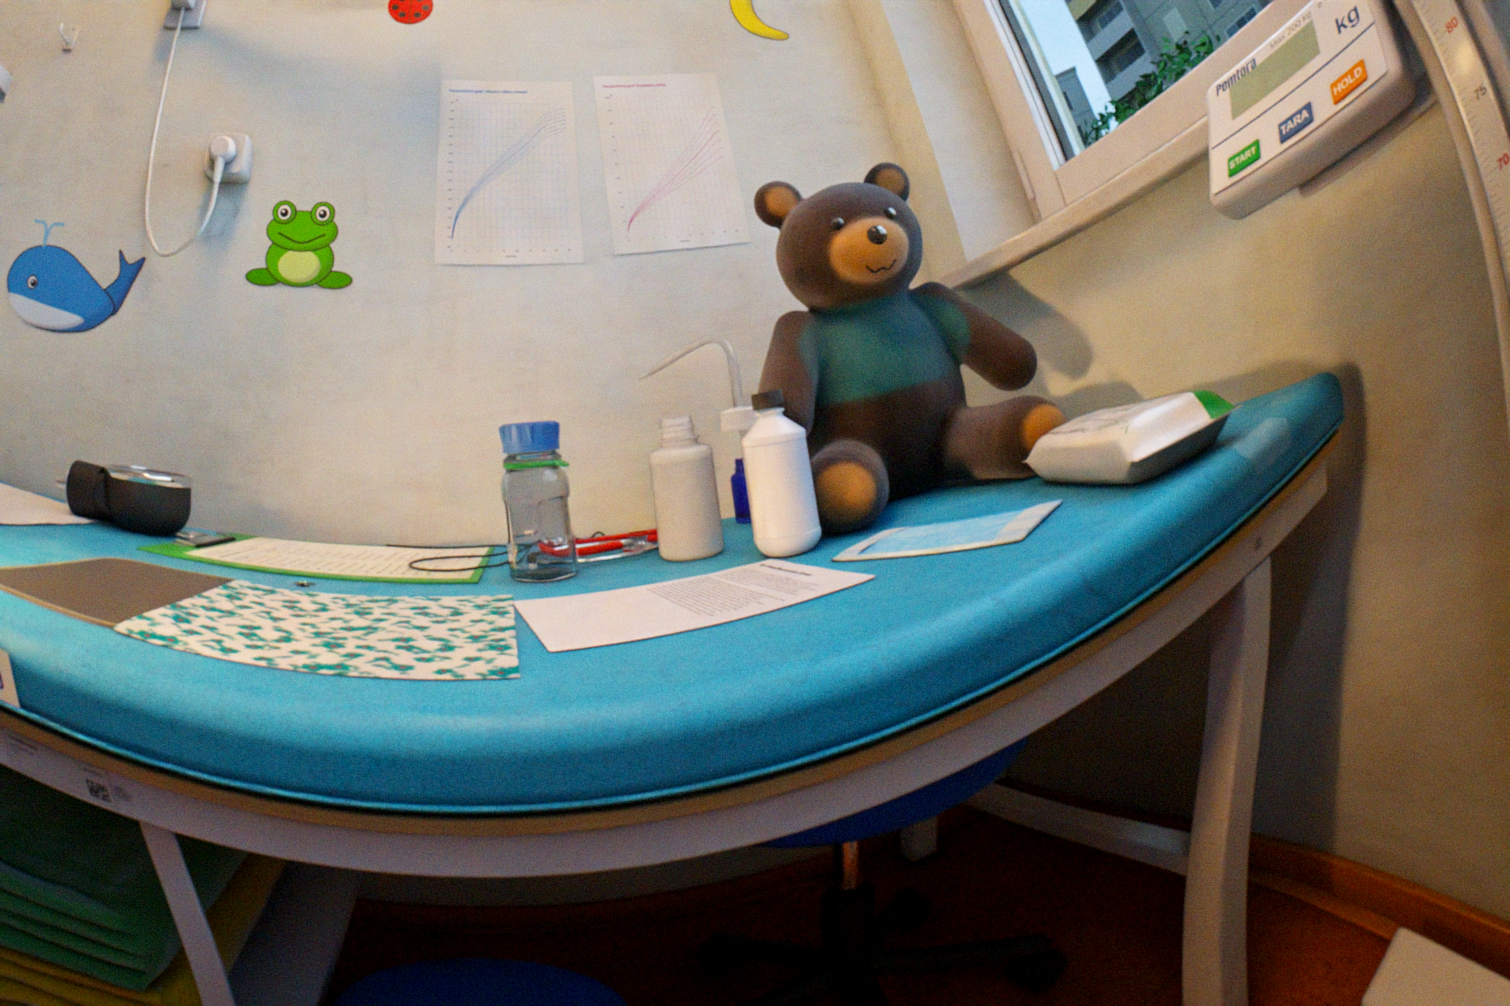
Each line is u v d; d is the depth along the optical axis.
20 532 0.326
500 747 0.170
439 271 0.896
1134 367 0.574
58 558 0.296
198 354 0.760
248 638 0.244
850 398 0.625
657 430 0.809
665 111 1.101
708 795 0.165
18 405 0.640
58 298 0.747
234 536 0.564
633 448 0.790
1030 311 0.761
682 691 0.204
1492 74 0.171
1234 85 0.421
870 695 0.193
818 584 0.337
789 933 0.229
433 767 0.158
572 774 0.164
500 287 0.897
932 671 0.199
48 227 0.803
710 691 0.202
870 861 0.364
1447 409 0.169
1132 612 0.213
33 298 0.735
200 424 0.706
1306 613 0.207
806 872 0.369
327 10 1.114
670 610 0.333
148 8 1.053
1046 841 0.251
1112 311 0.625
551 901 0.336
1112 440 0.341
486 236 0.936
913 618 0.234
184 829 0.102
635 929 0.282
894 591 0.286
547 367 0.841
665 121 1.090
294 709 0.169
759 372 0.872
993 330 0.633
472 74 1.088
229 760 0.136
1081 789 0.312
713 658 0.239
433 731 0.173
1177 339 0.524
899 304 0.696
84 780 0.100
